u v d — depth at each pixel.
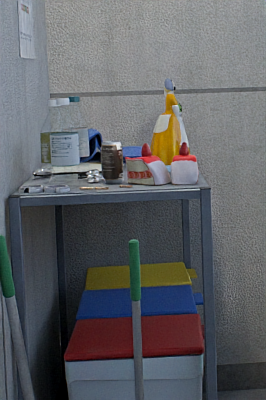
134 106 2.962
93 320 2.251
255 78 3.000
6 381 1.835
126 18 2.937
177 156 2.039
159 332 2.130
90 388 2.003
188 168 2.011
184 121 2.985
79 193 1.935
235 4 2.973
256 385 3.082
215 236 3.027
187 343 2.038
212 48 2.976
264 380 3.083
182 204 2.920
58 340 2.927
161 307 2.356
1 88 1.918
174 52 2.963
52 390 2.694
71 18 2.917
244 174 3.021
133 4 2.936
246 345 3.068
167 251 3.012
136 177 2.039
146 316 2.273
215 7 2.967
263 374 3.081
